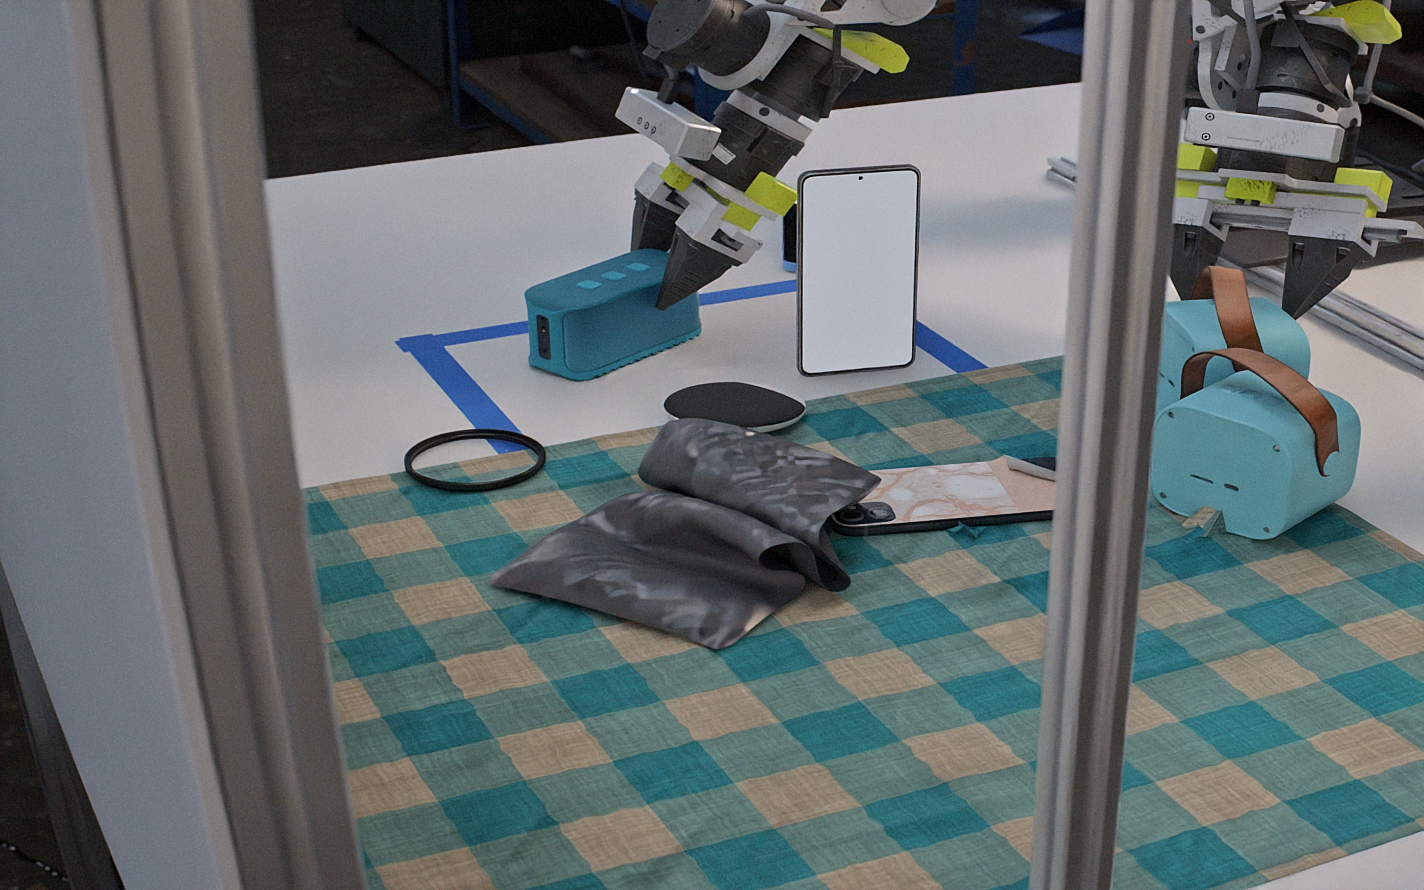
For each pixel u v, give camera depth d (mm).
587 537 1172
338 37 4978
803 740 1015
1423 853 950
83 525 597
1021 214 1741
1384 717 1056
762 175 1409
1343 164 1686
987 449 1326
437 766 975
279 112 4397
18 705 2269
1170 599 1160
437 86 4415
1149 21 576
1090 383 626
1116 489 649
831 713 1039
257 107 436
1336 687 1081
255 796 506
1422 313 1575
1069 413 640
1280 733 1039
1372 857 946
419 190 1739
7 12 508
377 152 4164
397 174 1776
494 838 926
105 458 500
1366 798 988
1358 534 1240
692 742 1008
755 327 1495
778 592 1141
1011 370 1442
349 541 1174
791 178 1803
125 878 848
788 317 1515
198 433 459
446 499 1229
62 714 944
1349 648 1118
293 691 499
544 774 975
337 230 1644
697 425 1238
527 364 1418
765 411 1326
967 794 977
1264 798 986
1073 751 684
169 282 441
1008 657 1096
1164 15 579
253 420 464
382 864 902
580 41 4483
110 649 615
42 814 2083
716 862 920
